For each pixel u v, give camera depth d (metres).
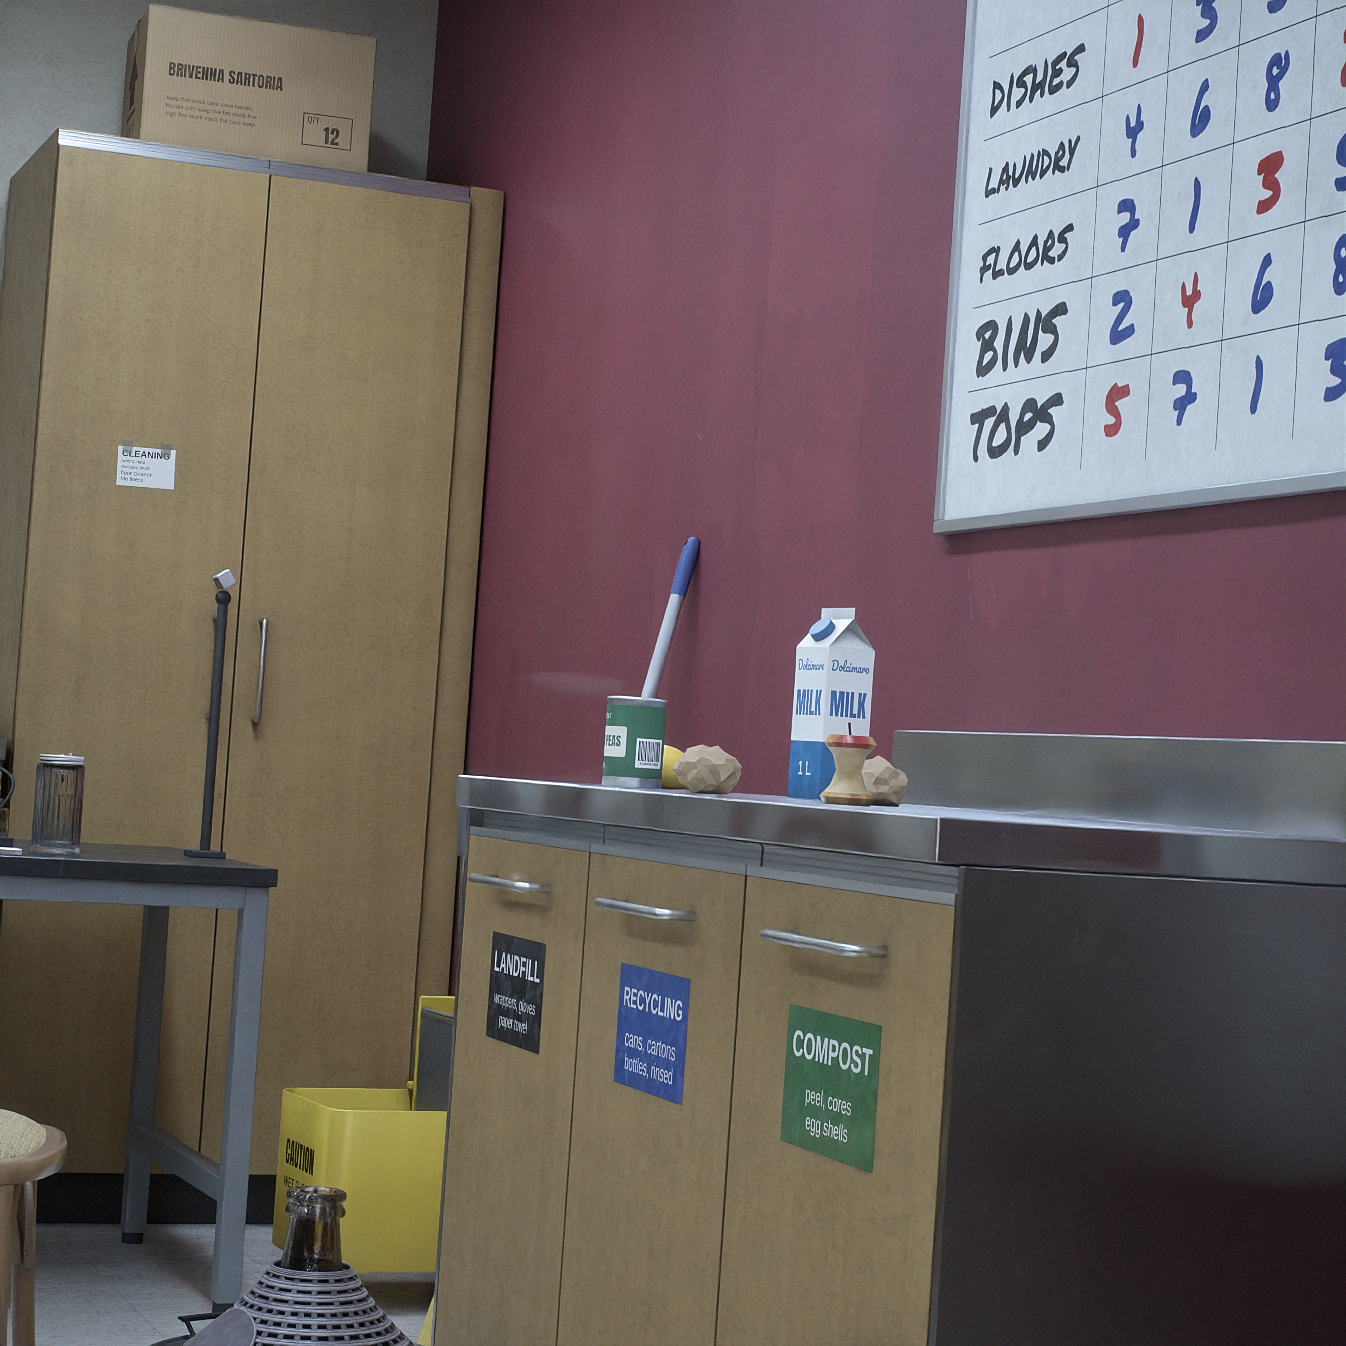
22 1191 3.555
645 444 4.934
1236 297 3.209
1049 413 3.589
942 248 3.928
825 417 4.246
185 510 5.499
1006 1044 2.428
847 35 4.276
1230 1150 2.510
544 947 3.377
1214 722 3.206
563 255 5.414
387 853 5.644
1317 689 3.026
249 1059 4.698
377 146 6.280
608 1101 3.146
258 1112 5.544
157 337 5.481
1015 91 3.739
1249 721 3.141
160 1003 5.309
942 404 3.852
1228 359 3.214
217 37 5.679
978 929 2.419
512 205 5.729
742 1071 2.814
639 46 5.112
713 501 4.627
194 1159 4.901
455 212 5.705
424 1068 5.029
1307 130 3.102
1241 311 3.197
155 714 5.475
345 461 5.618
